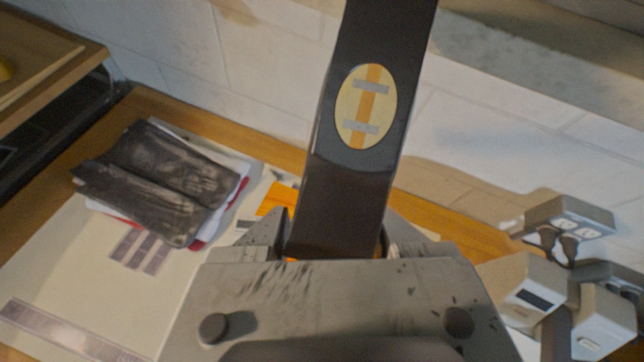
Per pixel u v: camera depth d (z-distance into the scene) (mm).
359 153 81
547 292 451
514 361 50
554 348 436
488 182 572
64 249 529
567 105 385
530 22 111
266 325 57
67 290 498
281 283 65
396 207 678
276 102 611
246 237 101
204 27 510
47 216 553
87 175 581
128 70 726
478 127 469
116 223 566
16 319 468
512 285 473
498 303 486
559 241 558
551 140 439
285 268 68
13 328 461
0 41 604
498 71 117
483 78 397
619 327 437
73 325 475
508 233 689
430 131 516
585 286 476
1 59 545
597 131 400
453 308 57
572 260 526
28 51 602
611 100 111
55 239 535
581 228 517
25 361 443
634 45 114
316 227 96
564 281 460
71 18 634
